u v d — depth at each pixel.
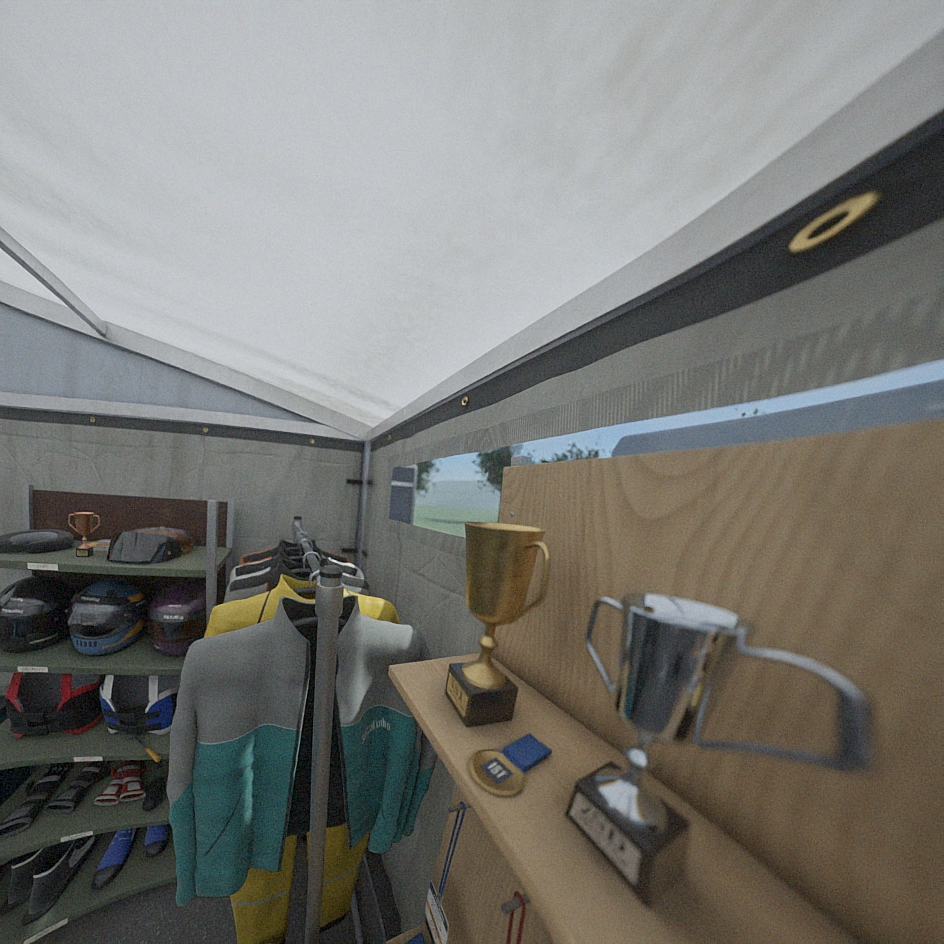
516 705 0.341
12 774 1.019
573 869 0.156
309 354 0.941
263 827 0.542
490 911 0.377
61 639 0.967
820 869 0.157
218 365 1.288
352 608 0.588
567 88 0.226
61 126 0.377
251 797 0.526
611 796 0.169
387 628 0.593
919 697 0.136
